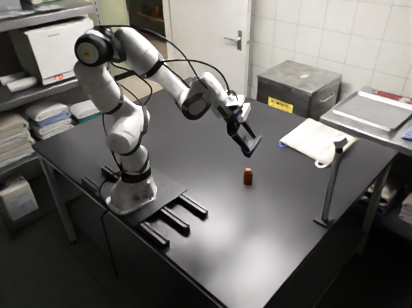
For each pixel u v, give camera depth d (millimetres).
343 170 1716
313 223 1444
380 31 2273
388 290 2091
